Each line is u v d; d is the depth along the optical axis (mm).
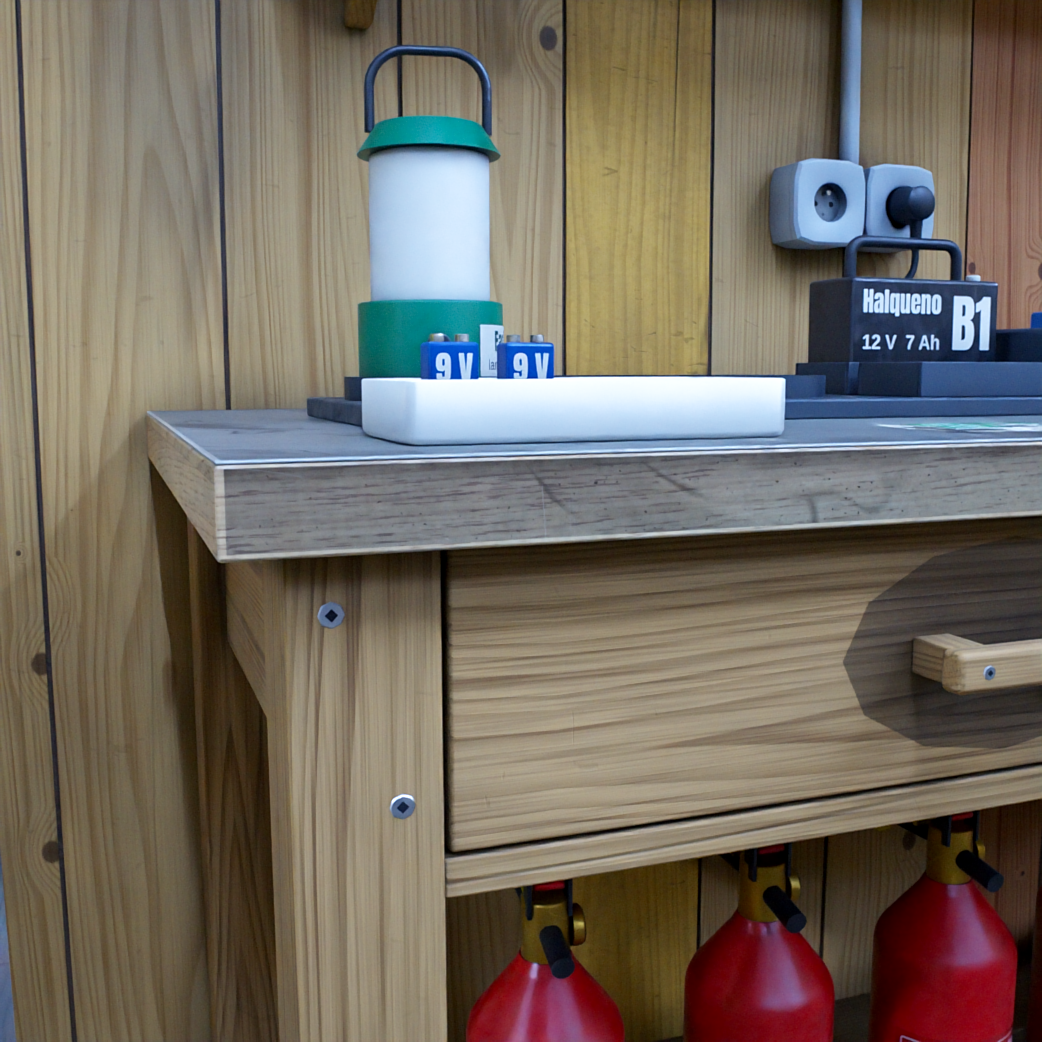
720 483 530
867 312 949
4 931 1948
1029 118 1300
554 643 548
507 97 1090
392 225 770
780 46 1183
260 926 1017
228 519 456
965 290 980
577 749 559
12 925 1025
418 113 1063
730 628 580
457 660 532
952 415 852
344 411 756
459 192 768
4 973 1807
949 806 642
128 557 1022
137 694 1039
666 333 1176
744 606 581
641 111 1139
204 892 1051
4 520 984
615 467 511
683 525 526
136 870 1056
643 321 1166
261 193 1024
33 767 1016
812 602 595
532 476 498
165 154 993
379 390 575
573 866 565
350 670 511
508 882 554
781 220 1177
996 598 636
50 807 1024
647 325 1168
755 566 581
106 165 978
